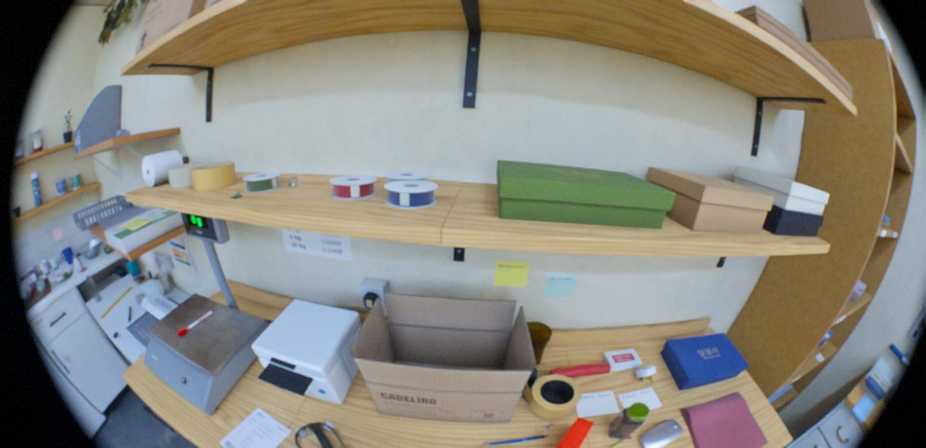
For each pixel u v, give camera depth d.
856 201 0.257
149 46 0.211
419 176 0.464
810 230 0.331
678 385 0.484
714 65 0.367
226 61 0.456
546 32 0.429
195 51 0.318
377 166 0.565
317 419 0.386
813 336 0.323
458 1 0.320
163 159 0.408
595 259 0.617
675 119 0.494
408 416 0.437
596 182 0.345
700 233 0.338
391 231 0.313
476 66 0.478
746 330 0.615
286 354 0.401
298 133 0.544
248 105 0.520
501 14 0.364
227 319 0.493
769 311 0.538
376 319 0.495
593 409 0.466
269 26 0.324
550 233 0.315
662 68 0.458
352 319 0.545
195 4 0.220
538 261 0.624
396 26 0.427
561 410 0.431
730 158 0.510
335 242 0.629
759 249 0.301
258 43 0.396
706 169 0.526
